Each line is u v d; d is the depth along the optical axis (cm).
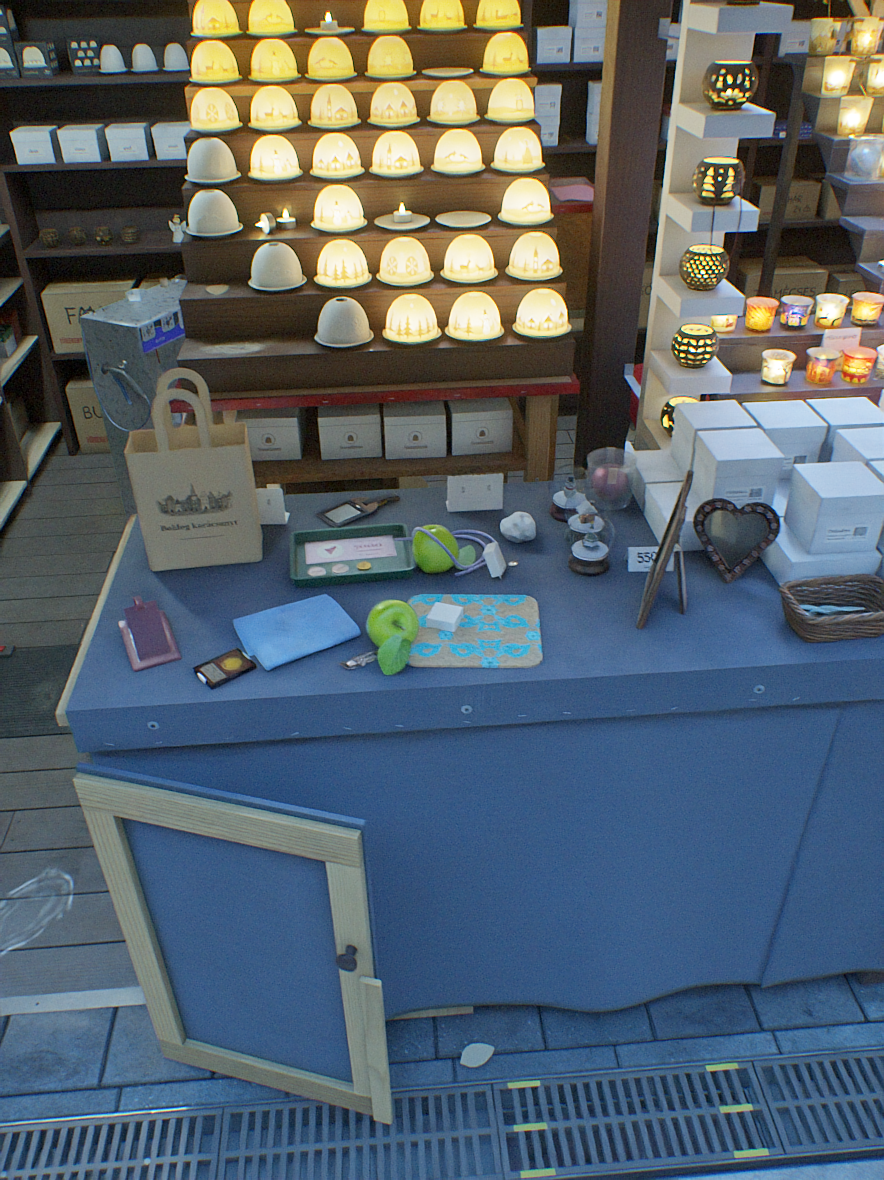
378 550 163.6
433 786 147.8
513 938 171.5
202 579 158.0
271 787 144.8
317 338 186.3
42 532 350.0
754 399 193.7
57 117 351.6
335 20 223.0
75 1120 173.8
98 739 134.5
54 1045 185.2
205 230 192.0
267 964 149.6
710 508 152.1
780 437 165.1
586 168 376.0
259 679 136.0
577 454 233.1
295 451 202.3
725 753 148.6
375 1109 160.8
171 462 149.7
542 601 150.8
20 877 219.1
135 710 132.1
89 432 398.7
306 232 197.0
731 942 178.0
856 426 165.1
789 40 335.0
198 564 160.6
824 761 151.1
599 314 206.7
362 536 167.6
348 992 144.8
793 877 166.3
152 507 153.6
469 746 143.4
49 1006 192.0
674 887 166.1
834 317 200.1
